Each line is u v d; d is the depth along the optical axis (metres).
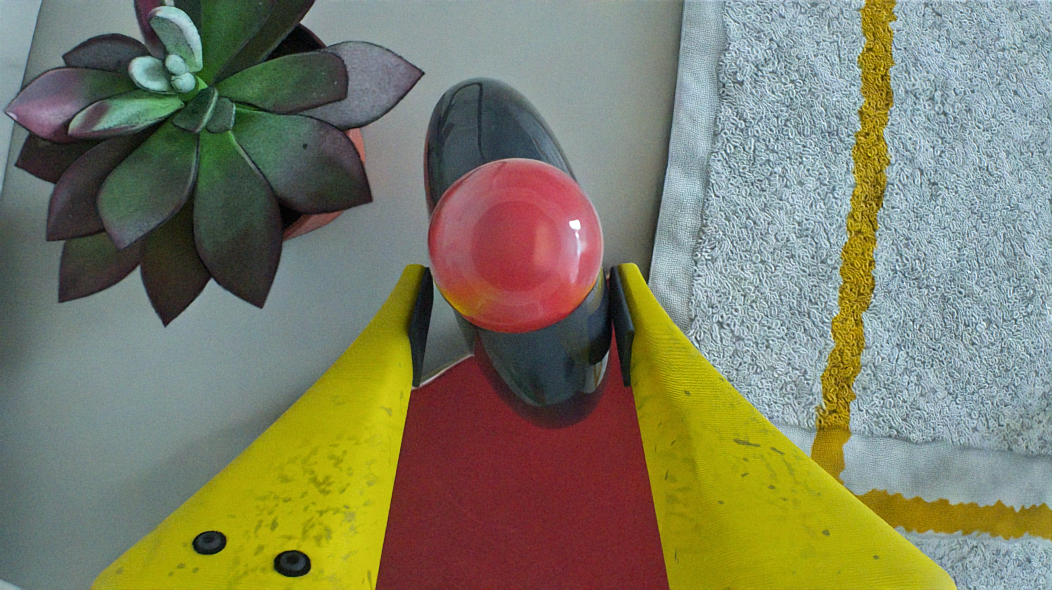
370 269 0.213
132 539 0.219
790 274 0.203
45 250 0.219
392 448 0.100
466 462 0.181
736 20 0.203
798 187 0.203
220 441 0.216
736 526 0.077
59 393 0.219
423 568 0.184
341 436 0.091
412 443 0.183
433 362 0.213
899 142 0.201
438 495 0.183
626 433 0.176
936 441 0.201
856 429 0.203
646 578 0.177
